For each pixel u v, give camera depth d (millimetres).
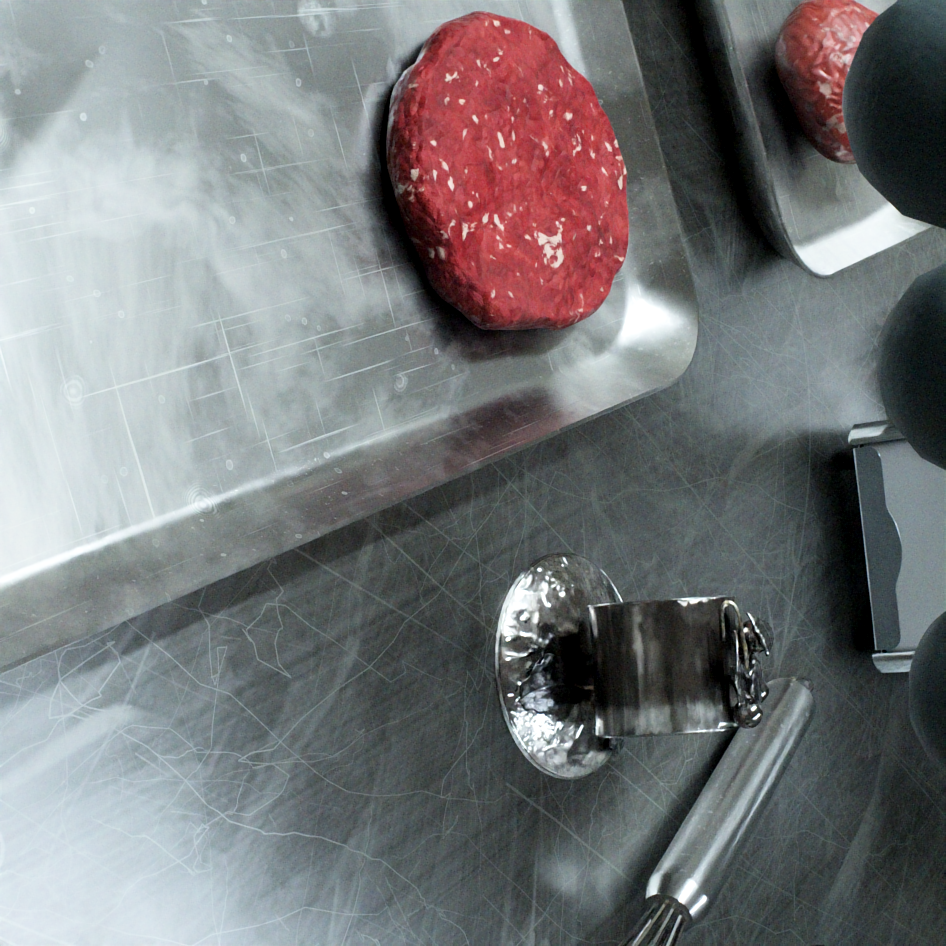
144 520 362
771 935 551
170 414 372
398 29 450
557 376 486
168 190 379
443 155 434
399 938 413
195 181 386
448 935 427
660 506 528
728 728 440
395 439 427
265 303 399
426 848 425
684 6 579
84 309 356
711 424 558
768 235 590
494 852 445
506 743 455
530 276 457
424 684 432
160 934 355
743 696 434
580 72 513
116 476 358
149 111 377
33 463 341
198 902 364
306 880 391
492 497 462
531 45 473
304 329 408
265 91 407
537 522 477
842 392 637
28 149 349
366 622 417
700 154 574
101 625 330
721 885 482
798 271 620
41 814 335
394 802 417
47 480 343
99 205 362
